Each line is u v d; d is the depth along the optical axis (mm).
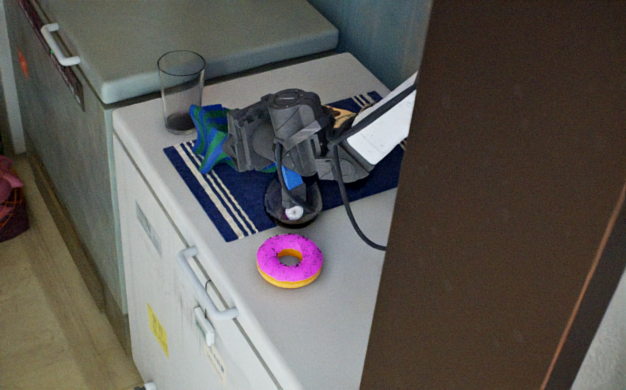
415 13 1767
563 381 490
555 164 420
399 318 603
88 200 2112
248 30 1886
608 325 478
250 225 1458
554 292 448
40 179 2571
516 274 472
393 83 1914
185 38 1841
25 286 2439
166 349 1831
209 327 1481
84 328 2344
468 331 530
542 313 462
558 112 408
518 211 456
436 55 480
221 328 1446
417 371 602
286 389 1253
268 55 1861
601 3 366
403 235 567
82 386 2201
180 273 1570
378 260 1425
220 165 1570
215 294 1421
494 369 517
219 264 1390
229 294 1358
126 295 2094
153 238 1666
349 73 1841
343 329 1308
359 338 1297
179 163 1566
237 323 1376
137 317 1995
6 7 2399
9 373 2210
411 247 562
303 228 1468
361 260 1422
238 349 1397
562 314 447
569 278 434
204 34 1859
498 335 503
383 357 641
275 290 1357
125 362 2270
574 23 383
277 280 1343
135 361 2164
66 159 2216
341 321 1320
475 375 537
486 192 476
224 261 1395
